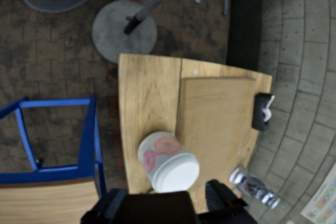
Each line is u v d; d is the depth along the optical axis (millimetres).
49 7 506
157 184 183
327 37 557
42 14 539
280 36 882
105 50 786
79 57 760
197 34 1158
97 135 844
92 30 710
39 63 628
